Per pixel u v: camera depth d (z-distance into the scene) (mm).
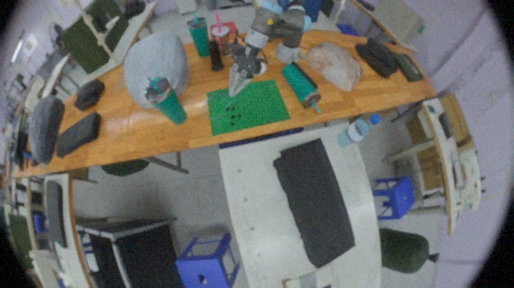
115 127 544
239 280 862
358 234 406
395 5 866
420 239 450
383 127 1440
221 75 656
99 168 1143
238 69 470
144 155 505
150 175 1179
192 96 610
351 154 530
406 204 691
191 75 656
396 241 637
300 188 430
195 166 1237
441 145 552
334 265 363
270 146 537
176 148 523
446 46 650
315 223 388
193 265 581
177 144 529
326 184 435
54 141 456
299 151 480
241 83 484
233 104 593
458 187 381
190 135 544
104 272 330
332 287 319
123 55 750
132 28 907
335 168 509
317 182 436
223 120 566
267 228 430
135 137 531
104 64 714
